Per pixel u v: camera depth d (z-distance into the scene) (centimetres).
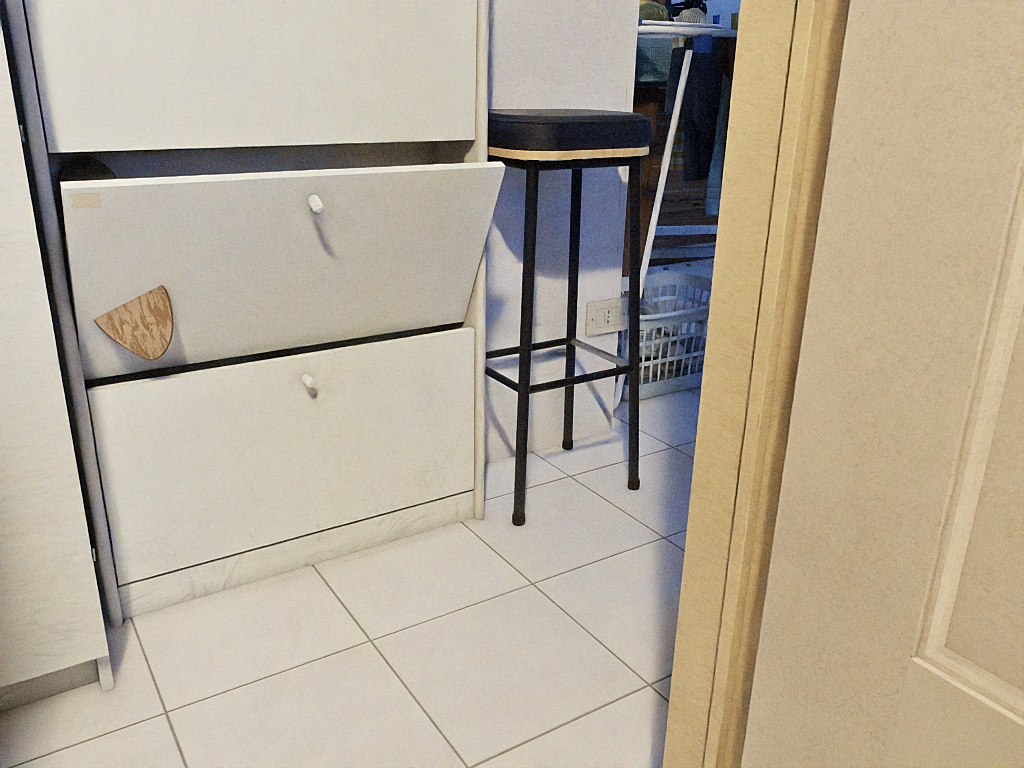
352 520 154.5
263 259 127.5
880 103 48.7
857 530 55.1
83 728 114.8
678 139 243.9
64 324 118.2
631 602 144.3
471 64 140.3
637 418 177.5
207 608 140.5
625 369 172.7
